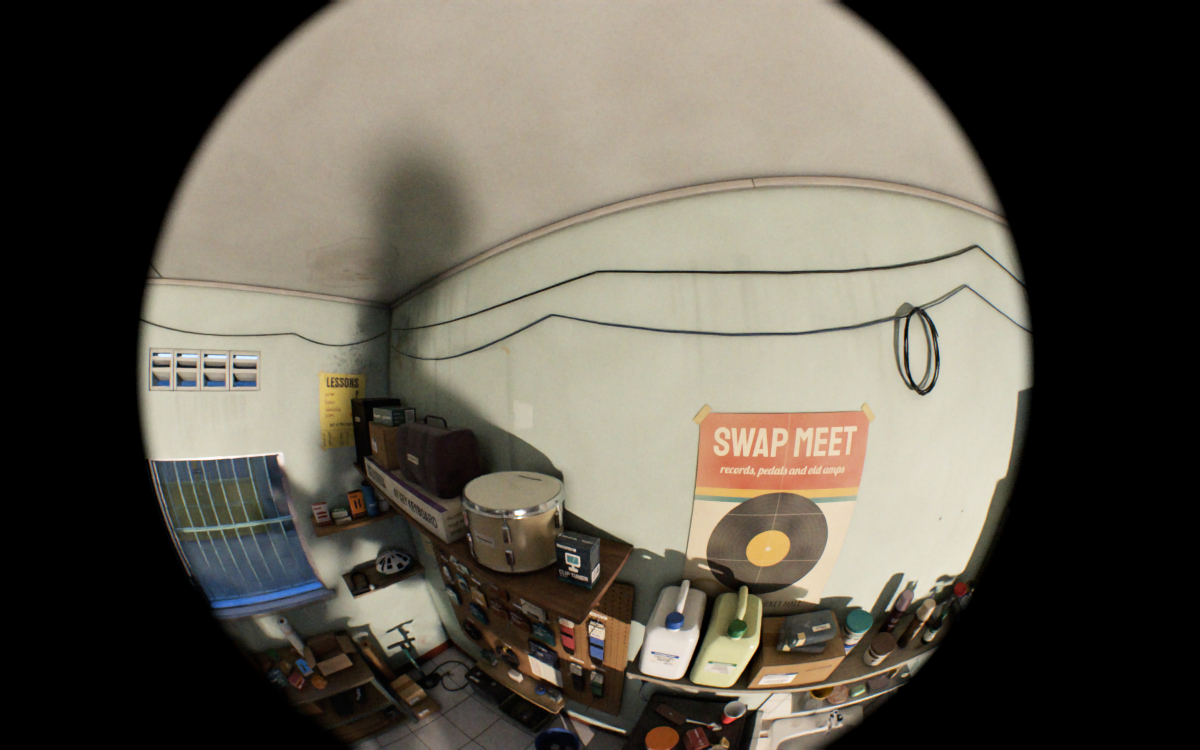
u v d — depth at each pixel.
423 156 0.386
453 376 1.003
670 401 0.599
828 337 0.420
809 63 0.115
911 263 0.276
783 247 0.462
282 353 0.779
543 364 0.776
